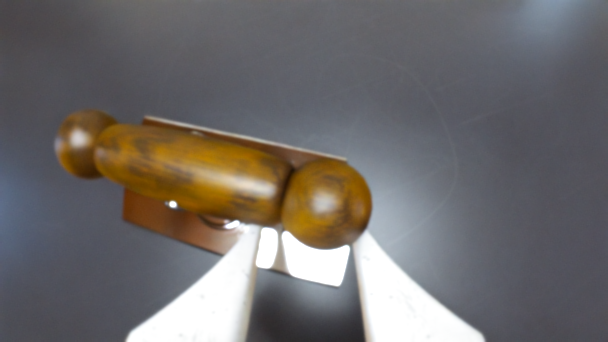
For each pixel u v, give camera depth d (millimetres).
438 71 199
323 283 149
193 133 118
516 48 202
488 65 199
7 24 259
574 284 154
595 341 141
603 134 180
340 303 163
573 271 156
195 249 175
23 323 163
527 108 188
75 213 185
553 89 192
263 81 203
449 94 194
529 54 201
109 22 235
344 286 165
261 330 160
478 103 191
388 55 204
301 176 101
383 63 202
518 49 202
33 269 175
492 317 154
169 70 212
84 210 186
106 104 208
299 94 199
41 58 232
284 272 151
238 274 98
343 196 95
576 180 172
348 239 99
